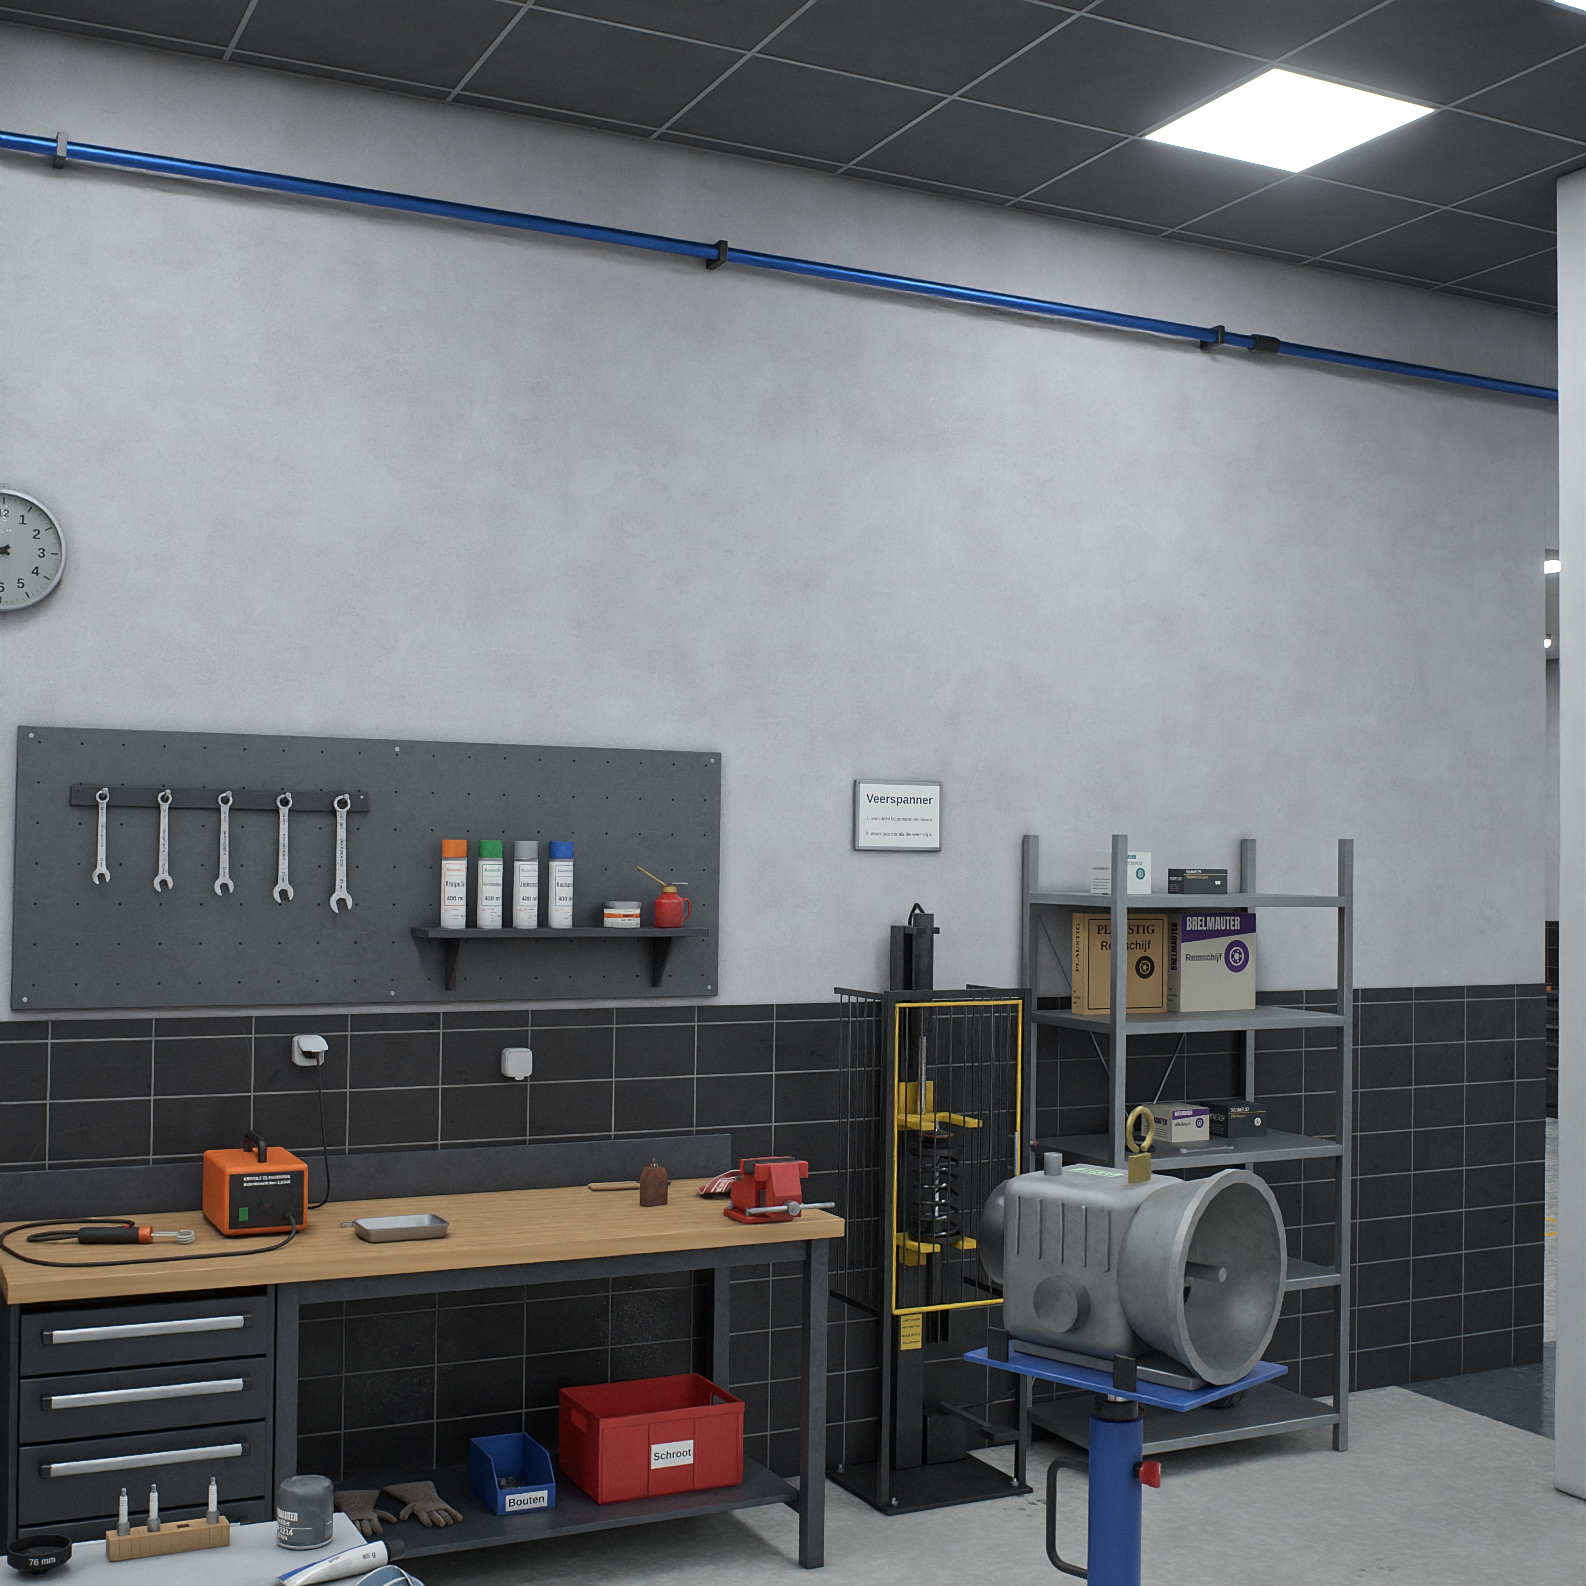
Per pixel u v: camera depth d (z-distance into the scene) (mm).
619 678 5461
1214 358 6439
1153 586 6304
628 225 5504
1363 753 6692
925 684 5909
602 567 5446
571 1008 5375
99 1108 4802
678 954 5491
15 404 4757
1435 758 6843
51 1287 4071
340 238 5132
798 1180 4797
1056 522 6139
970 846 5968
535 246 5377
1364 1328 6629
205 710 4949
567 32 4802
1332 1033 6591
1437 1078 6804
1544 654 7100
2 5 4657
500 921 5155
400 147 5210
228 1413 4246
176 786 4883
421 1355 5154
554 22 4744
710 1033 5553
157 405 4911
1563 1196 5572
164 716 4903
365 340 5156
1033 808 6075
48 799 4745
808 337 5756
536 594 5357
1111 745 6214
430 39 4851
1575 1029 5553
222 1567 2567
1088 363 6209
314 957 5030
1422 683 6824
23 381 4767
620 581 5469
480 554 5287
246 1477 4259
